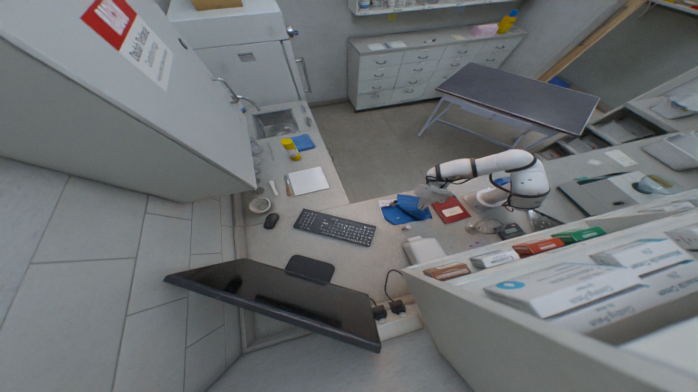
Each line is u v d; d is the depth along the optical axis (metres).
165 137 0.319
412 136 2.362
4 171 0.279
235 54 1.012
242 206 0.938
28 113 0.231
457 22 1.996
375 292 0.746
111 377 0.309
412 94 2.437
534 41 1.984
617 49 2.310
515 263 0.287
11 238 0.264
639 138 1.454
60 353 0.269
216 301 0.580
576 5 1.638
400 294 0.743
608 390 0.098
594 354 0.100
